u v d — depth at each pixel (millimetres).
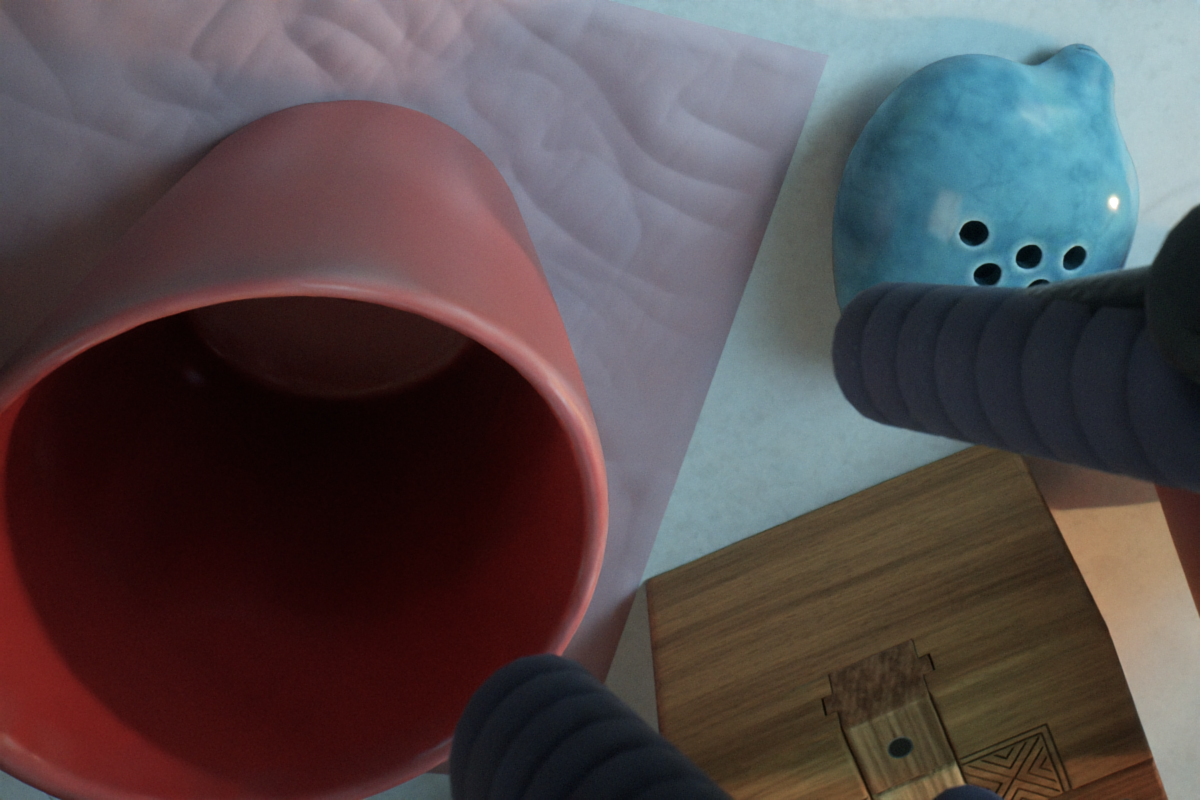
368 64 306
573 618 247
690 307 341
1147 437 102
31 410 246
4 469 242
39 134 300
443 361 326
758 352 350
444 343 325
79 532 265
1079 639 312
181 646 268
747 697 327
